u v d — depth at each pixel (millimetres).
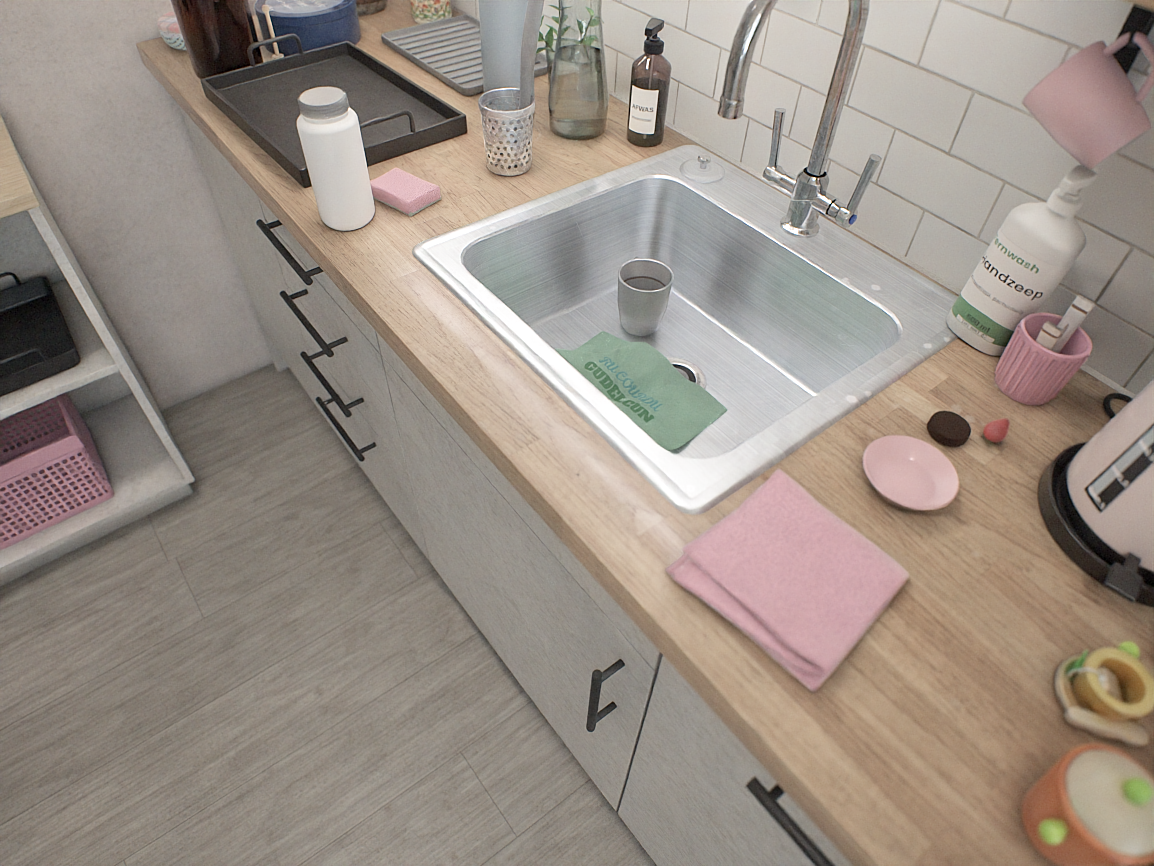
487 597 1212
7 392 1325
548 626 994
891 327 861
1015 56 719
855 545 613
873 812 492
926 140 839
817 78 916
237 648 1506
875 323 884
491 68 1068
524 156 1077
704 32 1026
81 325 1468
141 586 1594
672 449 933
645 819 1053
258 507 1747
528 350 792
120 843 1249
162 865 1229
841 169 951
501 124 981
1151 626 592
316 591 1603
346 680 1470
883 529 652
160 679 1454
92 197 1518
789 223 960
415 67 1301
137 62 1416
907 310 863
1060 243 696
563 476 682
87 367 1386
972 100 775
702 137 1125
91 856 1232
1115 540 600
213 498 1761
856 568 602
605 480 681
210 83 1193
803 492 649
